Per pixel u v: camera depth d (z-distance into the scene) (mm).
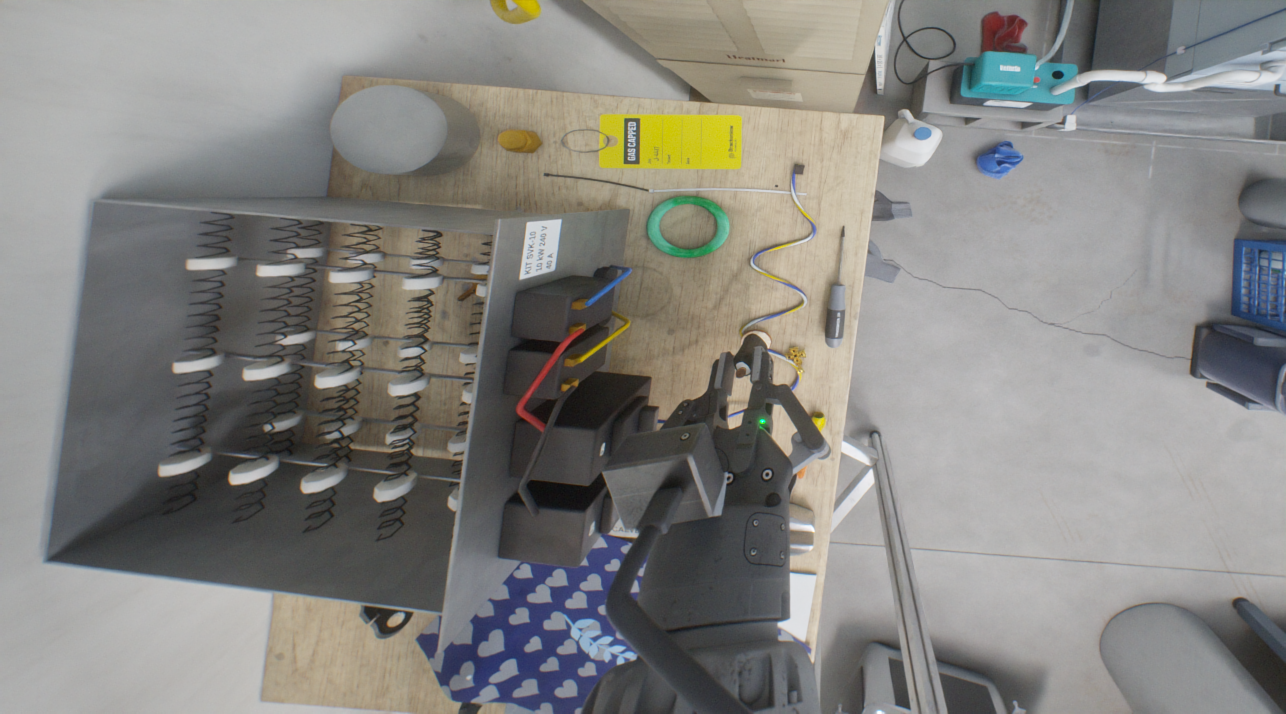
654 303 366
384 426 366
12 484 238
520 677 357
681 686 109
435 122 332
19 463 239
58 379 248
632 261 366
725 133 366
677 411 273
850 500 1088
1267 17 702
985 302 1226
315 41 348
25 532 244
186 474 300
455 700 341
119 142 259
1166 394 1226
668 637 118
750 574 176
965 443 1226
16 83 224
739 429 255
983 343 1226
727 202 366
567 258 288
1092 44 1222
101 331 257
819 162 366
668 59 772
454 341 366
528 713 363
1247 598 1226
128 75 259
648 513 154
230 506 296
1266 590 1226
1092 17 1222
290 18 330
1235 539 1226
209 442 309
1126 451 1226
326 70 358
